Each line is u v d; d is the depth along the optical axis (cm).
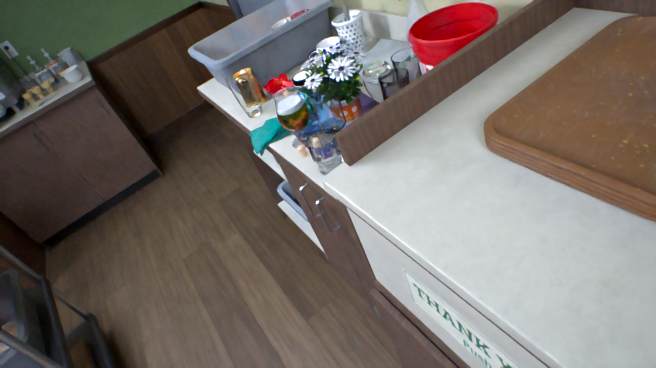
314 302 186.0
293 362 167.4
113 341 209.1
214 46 168.7
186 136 361.5
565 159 51.8
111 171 293.6
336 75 103.0
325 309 181.3
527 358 46.7
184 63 356.3
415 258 54.3
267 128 126.0
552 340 39.6
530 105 62.2
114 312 225.0
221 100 159.7
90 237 291.4
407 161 66.7
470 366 67.8
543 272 45.0
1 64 277.2
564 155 53.0
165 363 188.1
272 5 174.5
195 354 186.3
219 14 316.7
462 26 105.8
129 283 239.1
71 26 301.6
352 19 137.7
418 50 98.9
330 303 182.7
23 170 262.9
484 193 56.3
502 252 48.6
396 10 140.1
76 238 297.0
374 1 147.2
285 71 156.6
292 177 138.2
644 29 66.9
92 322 198.7
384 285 84.7
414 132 71.8
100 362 181.3
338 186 67.9
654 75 58.4
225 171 295.5
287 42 150.2
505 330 43.7
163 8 329.5
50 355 147.7
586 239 46.1
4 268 240.8
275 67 152.7
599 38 67.3
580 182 49.0
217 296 208.4
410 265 62.5
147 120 360.3
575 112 58.3
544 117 59.7
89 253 276.7
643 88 57.2
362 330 167.8
